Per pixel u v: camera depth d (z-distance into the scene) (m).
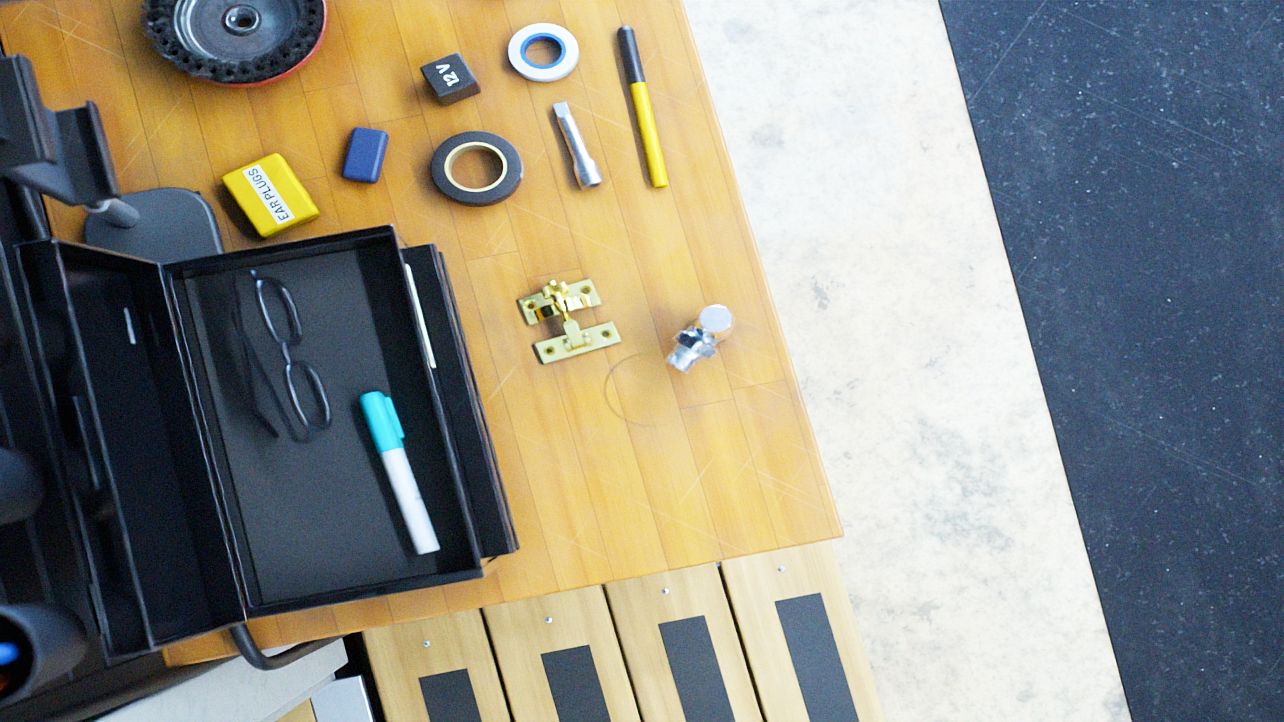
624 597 2.051
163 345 1.077
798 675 2.041
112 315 1.041
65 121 1.011
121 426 1.009
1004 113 2.194
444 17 1.244
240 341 1.087
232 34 1.228
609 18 1.244
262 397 1.109
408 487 1.089
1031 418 2.160
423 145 1.235
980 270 2.178
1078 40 2.204
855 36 2.208
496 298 1.224
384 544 1.100
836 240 2.182
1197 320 2.168
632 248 1.227
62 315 0.937
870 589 2.139
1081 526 2.143
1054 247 2.177
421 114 1.237
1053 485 2.152
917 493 2.151
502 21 1.244
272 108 1.238
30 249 0.942
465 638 1.959
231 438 1.106
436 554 1.099
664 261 1.227
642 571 1.205
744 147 2.194
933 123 2.197
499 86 1.239
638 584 2.053
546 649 1.958
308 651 1.312
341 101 1.238
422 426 1.107
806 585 2.052
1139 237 2.179
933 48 2.207
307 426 1.073
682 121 1.237
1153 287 2.172
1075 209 2.182
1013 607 2.137
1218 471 2.149
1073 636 2.133
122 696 1.046
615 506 1.209
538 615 1.962
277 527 1.101
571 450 1.213
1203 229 2.180
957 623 2.135
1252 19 2.206
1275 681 2.124
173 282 1.089
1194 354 2.164
